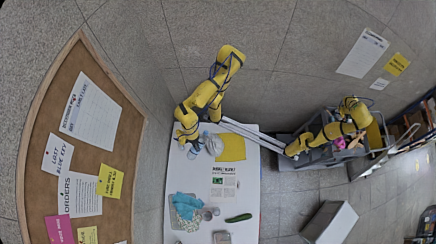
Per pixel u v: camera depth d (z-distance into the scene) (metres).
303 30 0.618
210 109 1.085
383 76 0.736
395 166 1.702
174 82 1.089
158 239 0.859
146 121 0.793
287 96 1.194
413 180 1.461
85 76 0.338
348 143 1.055
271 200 1.688
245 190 1.085
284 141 1.824
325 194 1.672
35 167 0.156
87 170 0.357
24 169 0.116
